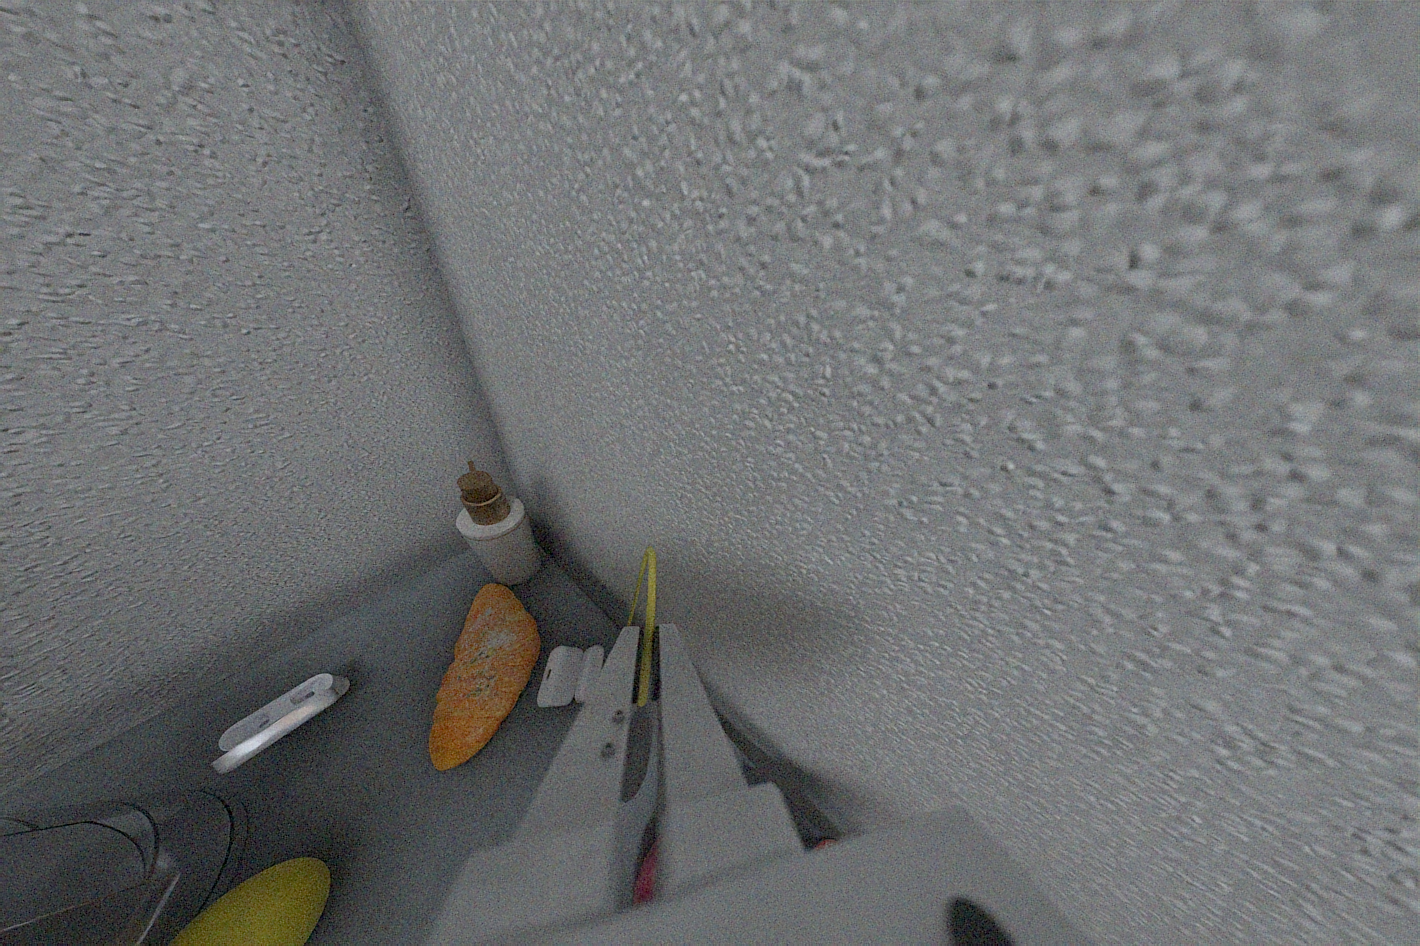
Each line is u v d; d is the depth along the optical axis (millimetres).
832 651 172
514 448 338
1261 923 103
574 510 322
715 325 112
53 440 153
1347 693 66
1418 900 76
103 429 162
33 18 105
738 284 100
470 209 166
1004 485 84
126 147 127
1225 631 73
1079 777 117
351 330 210
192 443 187
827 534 131
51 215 124
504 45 107
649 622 106
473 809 242
